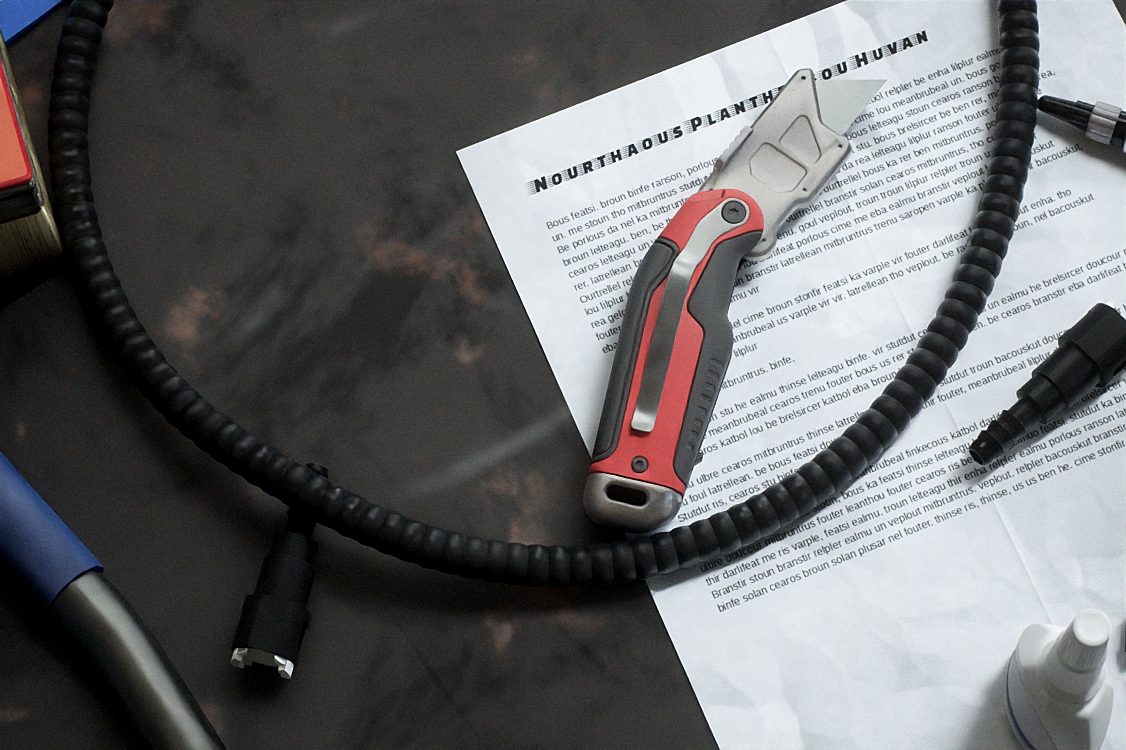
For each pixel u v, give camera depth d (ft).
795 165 3.340
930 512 3.259
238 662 3.181
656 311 3.261
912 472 3.273
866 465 3.253
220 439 3.214
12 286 3.358
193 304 3.349
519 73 3.430
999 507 3.259
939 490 3.266
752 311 3.333
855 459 3.238
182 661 3.222
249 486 3.282
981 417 3.291
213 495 3.279
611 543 3.218
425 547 3.186
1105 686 3.043
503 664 3.216
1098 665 2.958
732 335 3.265
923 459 3.277
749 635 3.219
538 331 3.330
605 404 3.243
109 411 3.311
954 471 3.273
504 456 3.288
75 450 3.298
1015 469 3.272
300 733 3.196
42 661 3.224
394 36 3.447
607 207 3.374
